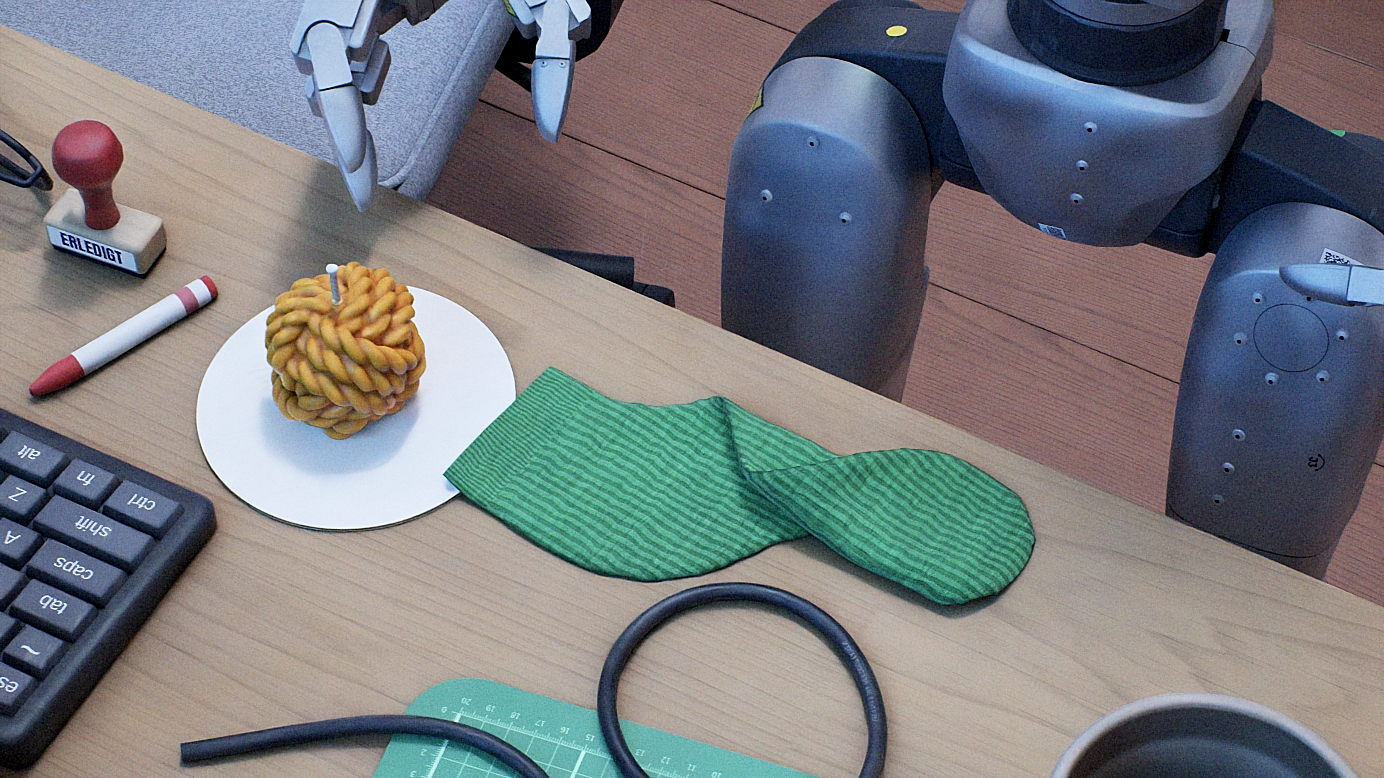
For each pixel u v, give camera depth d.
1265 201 1.332
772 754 1.104
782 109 1.376
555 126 1.221
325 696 1.123
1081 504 1.177
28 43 1.351
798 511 1.156
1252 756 1.008
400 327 1.178
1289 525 1.379
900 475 1.168
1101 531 1.168
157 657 1.135
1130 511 1.175
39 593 1.127
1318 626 1.138
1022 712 1.115
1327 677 1.124
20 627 1.122
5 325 1.243
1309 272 1.238
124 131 1.315
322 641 1.139
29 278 1.260
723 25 2.422
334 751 1.107
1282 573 1.155
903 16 1.392
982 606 1.146
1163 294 2.231
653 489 1.179
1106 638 1.136
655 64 2.394
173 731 1.114
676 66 2.393
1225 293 1.326
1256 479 1.368
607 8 1.808
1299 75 2.379
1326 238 1.310
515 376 1.222
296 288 1.189
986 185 1.362
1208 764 1.014
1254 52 1.307
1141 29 1.271
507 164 2.325
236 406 1.211
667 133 2.345
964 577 1.141
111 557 1.141
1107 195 1.320
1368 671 1.125
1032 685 1.123
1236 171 1.328
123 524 1.150
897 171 1.373
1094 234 1.348
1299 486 1.362
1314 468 1.353
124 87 1.333
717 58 2.398
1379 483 2.115
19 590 1.133
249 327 1.238
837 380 1.219
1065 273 2.246
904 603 1.147
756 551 1.162
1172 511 1.414
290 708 1.120
